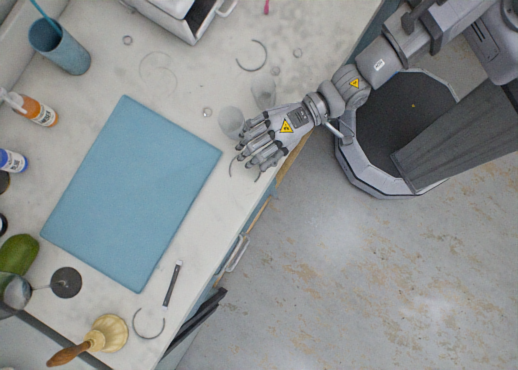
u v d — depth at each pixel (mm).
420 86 1323
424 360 1529
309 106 572
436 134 954
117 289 651
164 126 659
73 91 666
